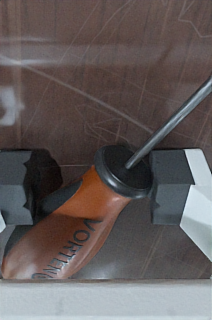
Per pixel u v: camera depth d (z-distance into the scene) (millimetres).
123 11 73
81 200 84
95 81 84
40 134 95
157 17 74
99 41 77
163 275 144
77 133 95
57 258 92
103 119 92
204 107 89
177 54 79
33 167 91
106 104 88
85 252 92
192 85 84
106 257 136
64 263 94
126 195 76
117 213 87
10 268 106
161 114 90
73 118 91
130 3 72
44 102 88
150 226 122
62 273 98
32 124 93
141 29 75
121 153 84
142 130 94
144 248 131
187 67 81
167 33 76
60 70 82
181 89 85
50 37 77
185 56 79
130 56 80
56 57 80
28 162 87
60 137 96
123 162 82
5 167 84
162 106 89
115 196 79
